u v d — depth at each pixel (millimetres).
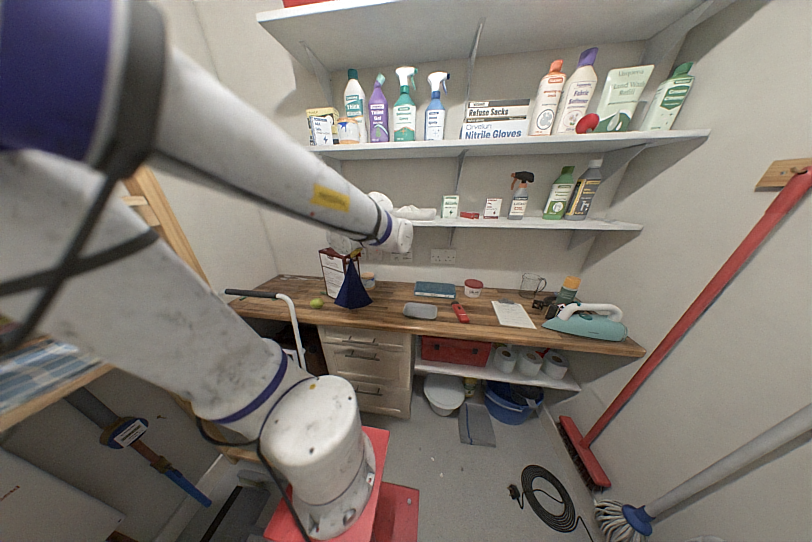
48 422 553
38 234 160
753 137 507
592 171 768
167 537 828
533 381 1027
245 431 376
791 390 434
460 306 949
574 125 698
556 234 991
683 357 617
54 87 97
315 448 303
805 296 425
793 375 433
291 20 590
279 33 639
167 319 236
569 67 732
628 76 638
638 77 633
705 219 586
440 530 879
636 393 744
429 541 852
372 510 425
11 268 156
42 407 307
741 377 503
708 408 557
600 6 551
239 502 959
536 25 614
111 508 609
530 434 1221
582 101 669
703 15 582
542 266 1073
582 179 784
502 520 905
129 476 716
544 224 786
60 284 119
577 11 566
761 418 470
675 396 630
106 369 367
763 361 472
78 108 105
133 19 109
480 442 1178
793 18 459
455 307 942
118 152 117
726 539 512
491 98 804
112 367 374
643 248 750
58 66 95
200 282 282
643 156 769
